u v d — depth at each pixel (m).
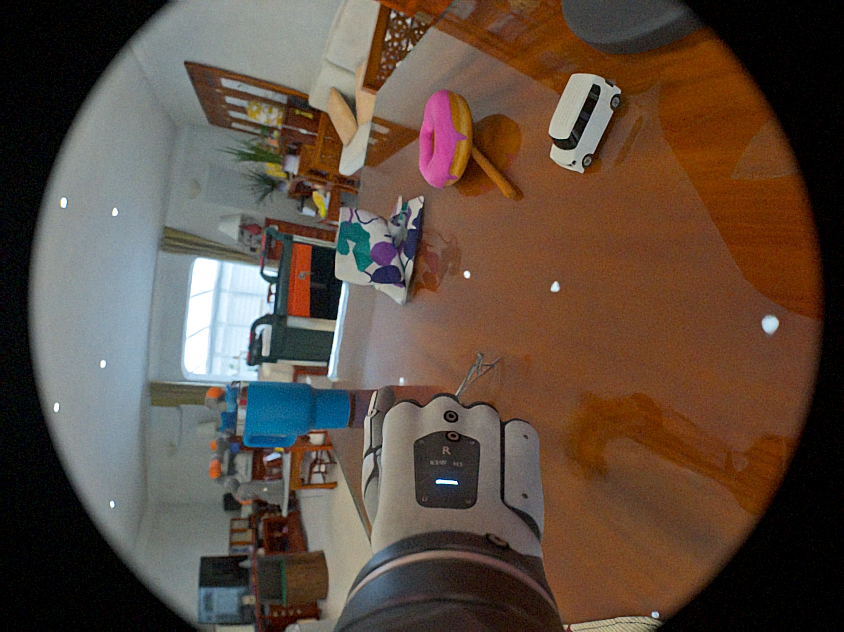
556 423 0.239
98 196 2.699
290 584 3.502
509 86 0.339
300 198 4.752
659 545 0.161
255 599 3.780
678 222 0.179
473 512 0.119
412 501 0.125
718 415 0.149
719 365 0.153
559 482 0.228
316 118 3.661
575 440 0.223
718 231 0.159
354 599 0.076
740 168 0.150
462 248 0.384
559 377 0.242
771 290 0.135
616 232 0.215
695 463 0.155
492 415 0.171
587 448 0.214
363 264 0.488
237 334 9.402
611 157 0.223
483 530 0.112
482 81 0.389
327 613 3.644
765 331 0.136
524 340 0.279
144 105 3.254
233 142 5.135
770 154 0.135
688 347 0.167
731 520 0.132
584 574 0.197
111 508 3.408
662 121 0.191
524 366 0.275
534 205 0.288
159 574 3.992
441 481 0.132
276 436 0.670
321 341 2.012
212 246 5.206
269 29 2.367
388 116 0.728
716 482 0.144
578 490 0.214
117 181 3.049
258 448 5.636
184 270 5.140
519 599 0.068
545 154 0.282
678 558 0.150
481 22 0.407
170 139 4.453
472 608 0.059
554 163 0.272
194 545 4.788
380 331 0.596
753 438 0.133
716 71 0.158
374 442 0.185
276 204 5.568
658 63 0.193
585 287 0.232
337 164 3.545
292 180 3.990
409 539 0.089
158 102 3.646
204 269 8.098
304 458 3.987
